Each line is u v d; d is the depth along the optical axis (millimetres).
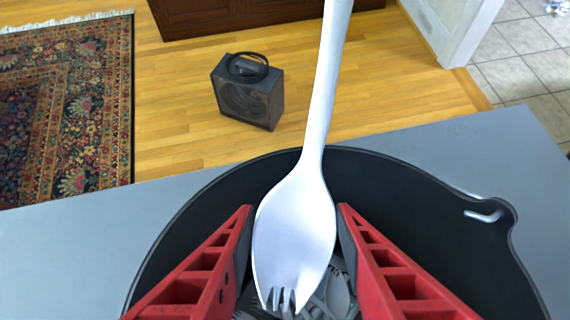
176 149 1606
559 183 553
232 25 2004
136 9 2157
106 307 452
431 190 316
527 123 617
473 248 308
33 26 2070
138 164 1562
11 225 510
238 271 104
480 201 280
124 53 1937
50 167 1547
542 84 1840
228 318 92
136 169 1549
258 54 1481
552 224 516
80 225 511
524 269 265
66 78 1834
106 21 2087
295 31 2051
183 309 72
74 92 1781
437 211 326
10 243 496
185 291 86
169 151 1600
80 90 1790
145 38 2013
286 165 331
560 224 516
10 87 1800
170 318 70
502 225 269
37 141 1620
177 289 85
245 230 121
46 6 2174
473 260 311
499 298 289
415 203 339
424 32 1992
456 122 617
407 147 588
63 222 514
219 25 1982
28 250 491
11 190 1485
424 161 573
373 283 82
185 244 306
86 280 470
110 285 467
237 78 1440
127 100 1755
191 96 1778
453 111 1735
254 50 1962
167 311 71
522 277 265
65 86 1803
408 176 321
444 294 75
